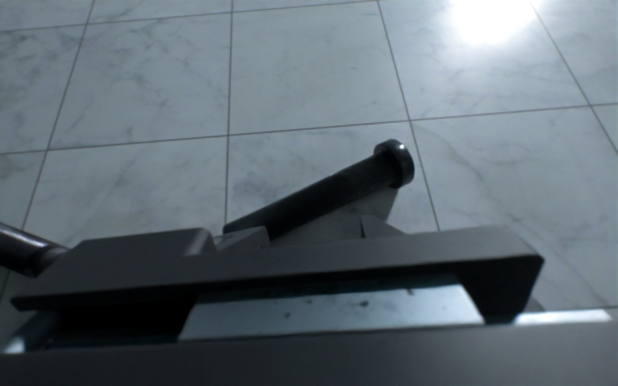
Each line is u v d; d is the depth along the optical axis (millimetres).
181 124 157
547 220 129
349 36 178
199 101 162
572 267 121
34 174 148
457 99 157
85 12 195
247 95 163
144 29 187
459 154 144
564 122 149
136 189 142
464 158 143
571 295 117
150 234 56
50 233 135
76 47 183
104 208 139
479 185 137
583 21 177
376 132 150
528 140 146
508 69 164
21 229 136
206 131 154
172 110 161
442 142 147
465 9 184
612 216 129
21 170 149
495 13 182
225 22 187
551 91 157
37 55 181
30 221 138
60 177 146
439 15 183
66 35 187
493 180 138
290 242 129
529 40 172
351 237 129
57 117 161
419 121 152
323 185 122
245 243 76
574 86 158
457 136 148
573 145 144
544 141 145
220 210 137
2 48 184
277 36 180
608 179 136
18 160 151
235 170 145
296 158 146
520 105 154
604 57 165
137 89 167
